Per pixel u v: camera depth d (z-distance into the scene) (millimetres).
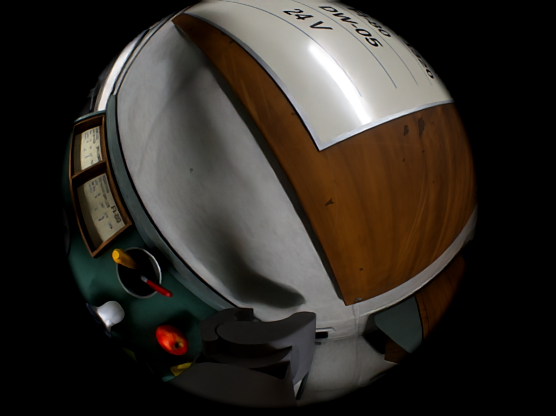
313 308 161
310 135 56
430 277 80
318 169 62
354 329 240
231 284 173
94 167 70
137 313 77
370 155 51
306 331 64
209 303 210
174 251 184
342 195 64
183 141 89
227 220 112
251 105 55
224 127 78
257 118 58
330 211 70
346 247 77
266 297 168
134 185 144
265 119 57
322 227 75
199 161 94
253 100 54
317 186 66
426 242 54
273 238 108
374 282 88
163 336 72
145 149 105
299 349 50
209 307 222
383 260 74
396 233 62
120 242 120
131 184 136
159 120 84
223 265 150
